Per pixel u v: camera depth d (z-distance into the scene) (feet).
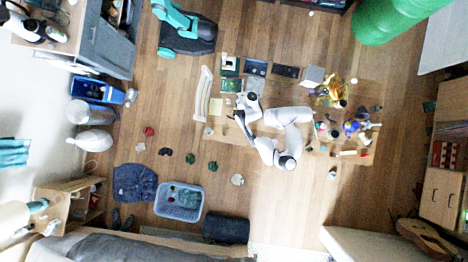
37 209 5.376
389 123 7.863
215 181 7.689
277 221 7.773
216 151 7.678
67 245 5.916
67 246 5.879
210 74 5.007
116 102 7.119
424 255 6.834
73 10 4.607
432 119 7.911
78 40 4.650
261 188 7.743
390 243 7.342
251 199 7.735
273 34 7.698
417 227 6.971
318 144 5.332
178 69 7.607
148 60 7.572
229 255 6.567
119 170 7.560
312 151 5.329
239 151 7.705
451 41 6.777
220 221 7.131
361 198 7.860
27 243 5.751
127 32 7.105
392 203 7.897
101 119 6.800
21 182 5.465
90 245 5.872
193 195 7.240
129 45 6.713
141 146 7.502
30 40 4.459
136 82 7.567
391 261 6.077
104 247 5.873
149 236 6.886
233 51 7.660
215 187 7.691
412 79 7.872
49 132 6.043
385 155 7.870
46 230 5.505
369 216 7.876
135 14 7.107
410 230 6.818
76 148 7.137
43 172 6.061
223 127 5.255
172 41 7.036
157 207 6.999
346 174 7.834
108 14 6.103
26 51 5.062
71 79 6.505
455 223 6.281
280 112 4.045
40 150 5.854
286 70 5.275
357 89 5.348
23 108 5.210
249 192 7.731
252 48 7.680
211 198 7.691
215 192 7.693
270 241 7.772
